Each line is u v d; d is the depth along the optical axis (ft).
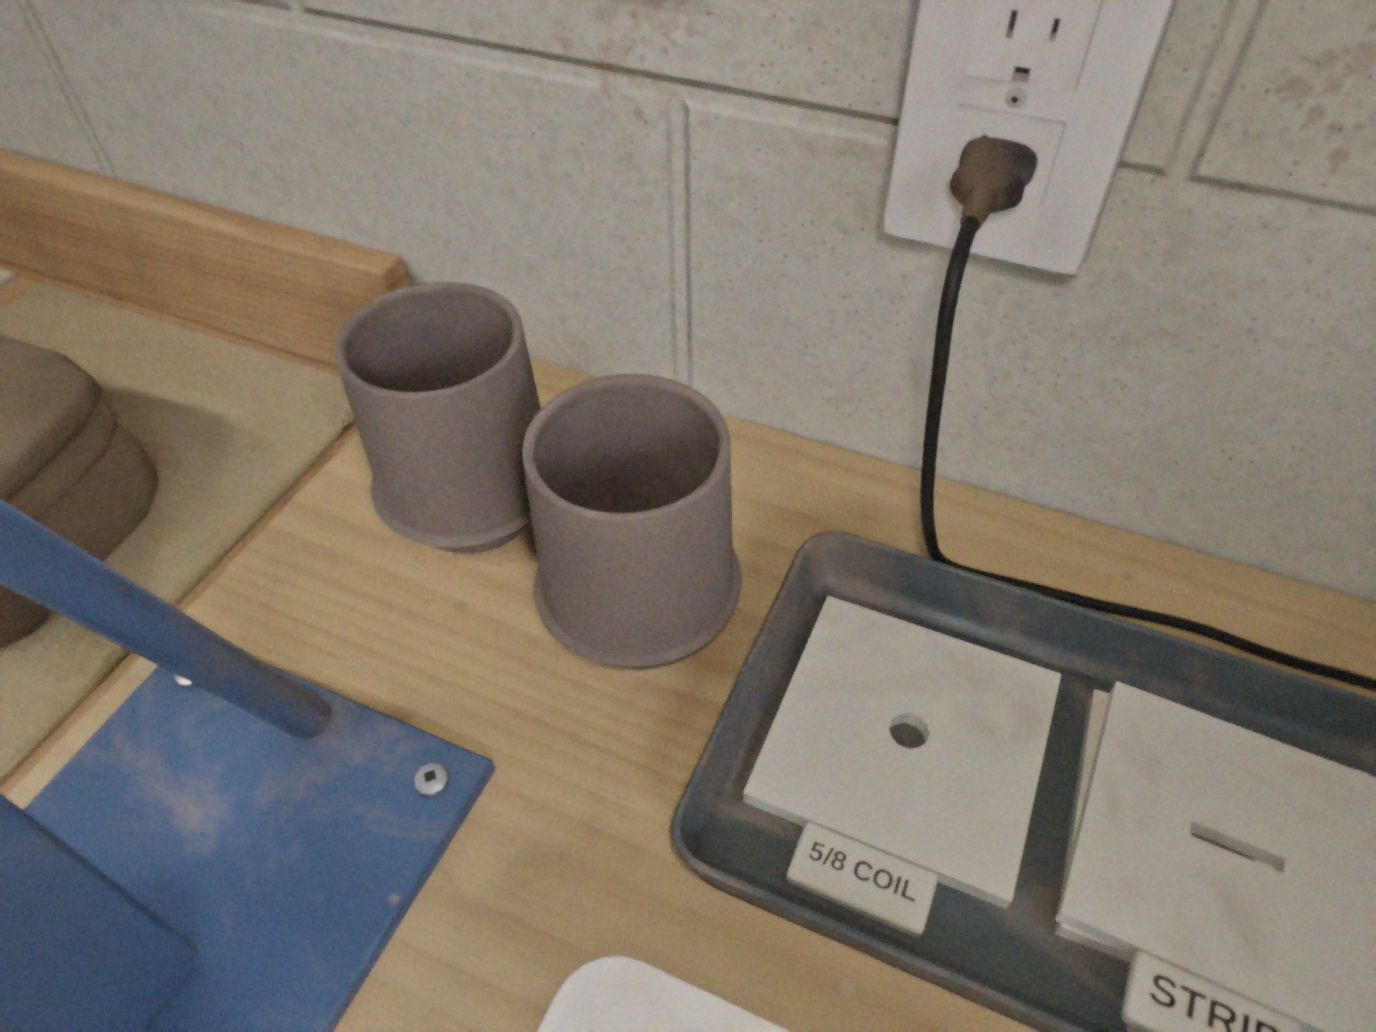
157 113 1.819
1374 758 1.251
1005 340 1.404
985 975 1.093
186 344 2.102
